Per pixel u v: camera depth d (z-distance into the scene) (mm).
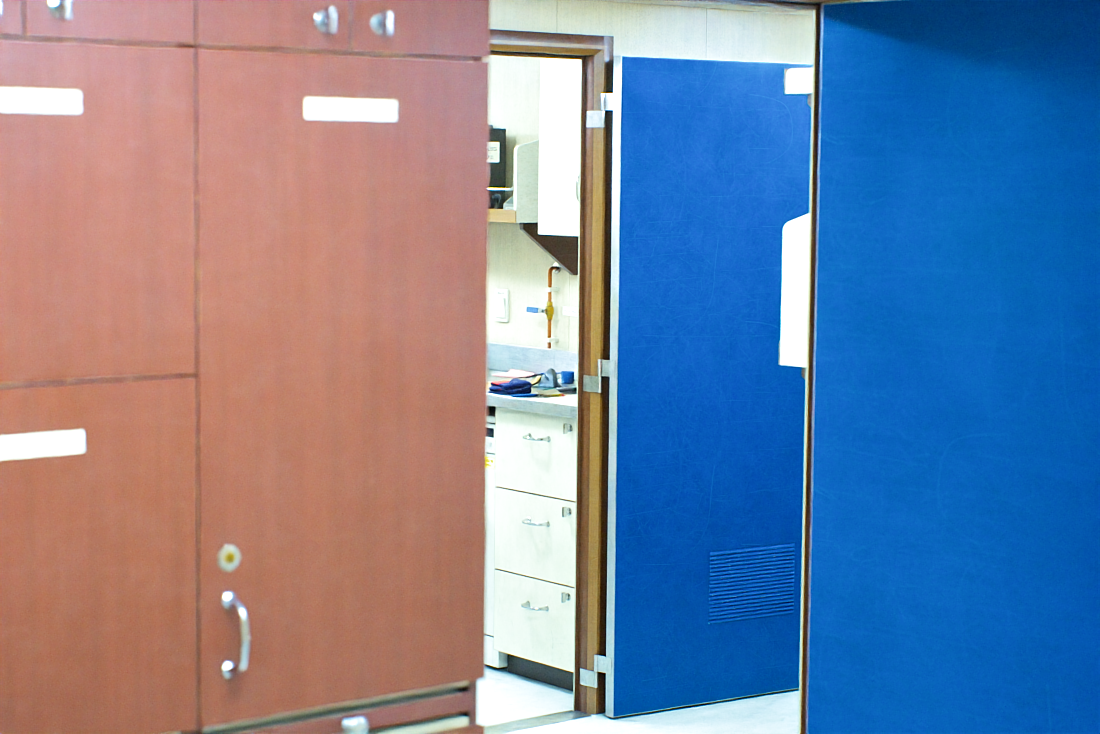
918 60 4165
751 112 6825
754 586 7014
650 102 6612
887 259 4250
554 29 6500
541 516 7076
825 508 4411
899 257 4226
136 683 2907
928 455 4196
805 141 6952
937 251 4153
